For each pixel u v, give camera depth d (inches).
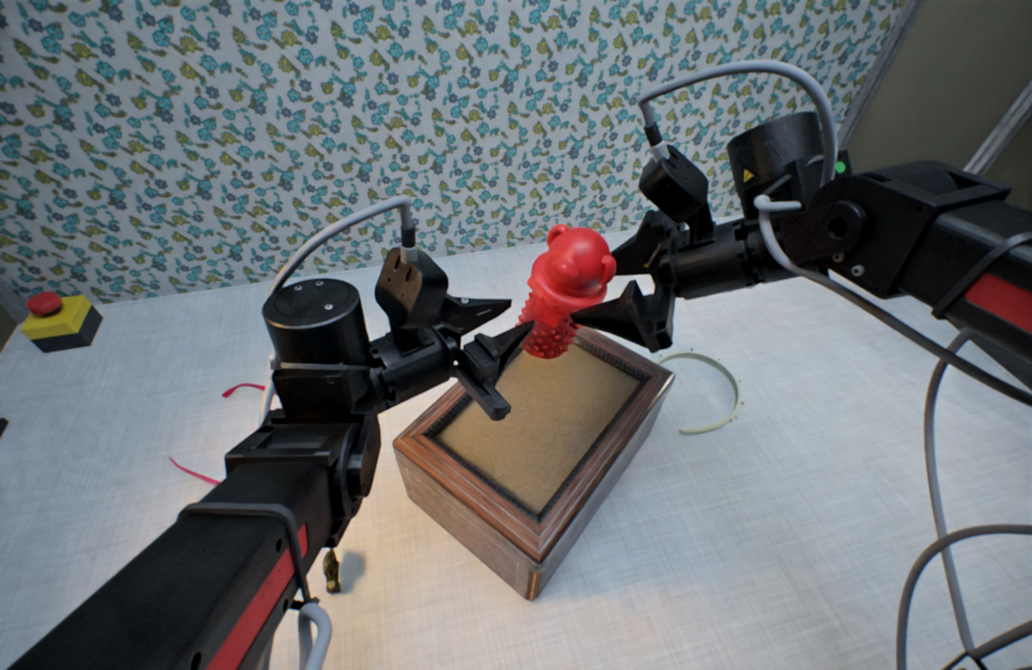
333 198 31.66
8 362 29.63
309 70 26.12
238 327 31.84
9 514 23.25
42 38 22.58
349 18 24.88
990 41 39.39
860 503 24.09
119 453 25.52
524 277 35.61
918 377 29.60
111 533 22.70
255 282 34.81
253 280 34.65
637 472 25.10
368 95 27.71
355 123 28.64
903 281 10.86
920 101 42.01
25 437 26.11
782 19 30.32
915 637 20.16
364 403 14.04
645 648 19.79
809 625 20.42
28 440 25.99
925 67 39.62
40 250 29.53
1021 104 25.77
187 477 24.64
